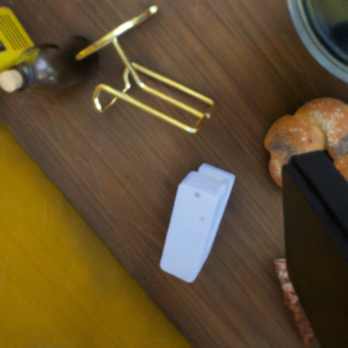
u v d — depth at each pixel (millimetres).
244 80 381
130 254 511
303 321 431
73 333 439
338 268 67
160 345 500
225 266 464
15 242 449
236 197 428
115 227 504
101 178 485
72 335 437
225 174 414
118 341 468
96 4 410
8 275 426
